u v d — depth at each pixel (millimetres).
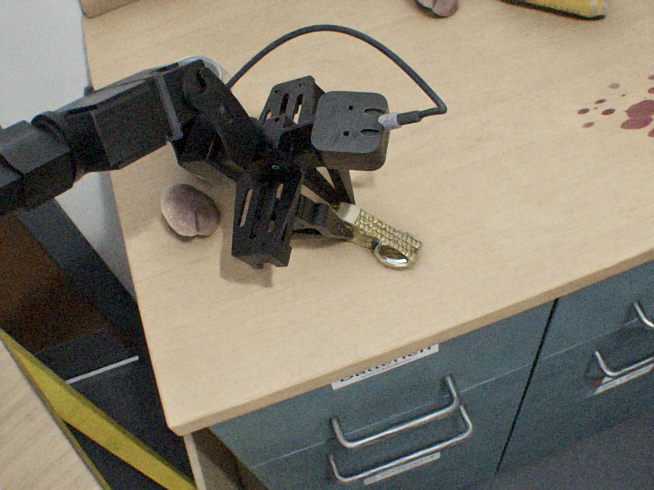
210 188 713
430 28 774
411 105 729
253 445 751
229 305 654
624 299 755
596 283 687
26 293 1300
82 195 1137
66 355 1525
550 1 736
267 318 644
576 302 711
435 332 621
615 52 732
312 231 628
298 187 552
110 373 1625
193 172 554
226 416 627
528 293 624
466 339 692
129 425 1564
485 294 629
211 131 523
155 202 714
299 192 579
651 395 1245
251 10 819
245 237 564
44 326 1408
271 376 619
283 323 640
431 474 1143
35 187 409
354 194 690
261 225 559
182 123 501
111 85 482
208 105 496
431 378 753
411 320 626
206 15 825
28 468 623
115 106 419
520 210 661
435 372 741
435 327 621
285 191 558
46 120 433
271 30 800
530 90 721
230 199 705
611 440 1421
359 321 632
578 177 669
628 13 755
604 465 1401
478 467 1223
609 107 701
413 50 762
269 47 524
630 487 1373
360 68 759
